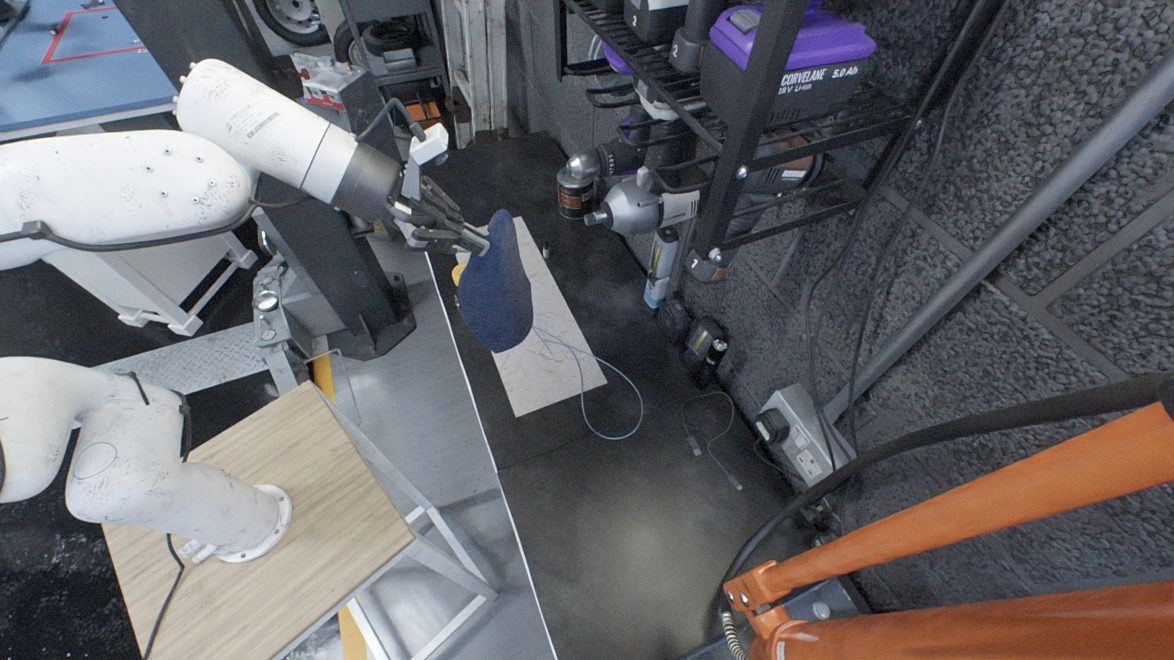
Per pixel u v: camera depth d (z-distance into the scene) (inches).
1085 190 13.30
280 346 77.47
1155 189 12.03
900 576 25.46
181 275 85.55
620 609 27.04
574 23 41.46
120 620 61.81
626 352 37.55
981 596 21.00
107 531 30.21
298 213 65.00
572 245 44.70
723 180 15.13
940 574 22.80
